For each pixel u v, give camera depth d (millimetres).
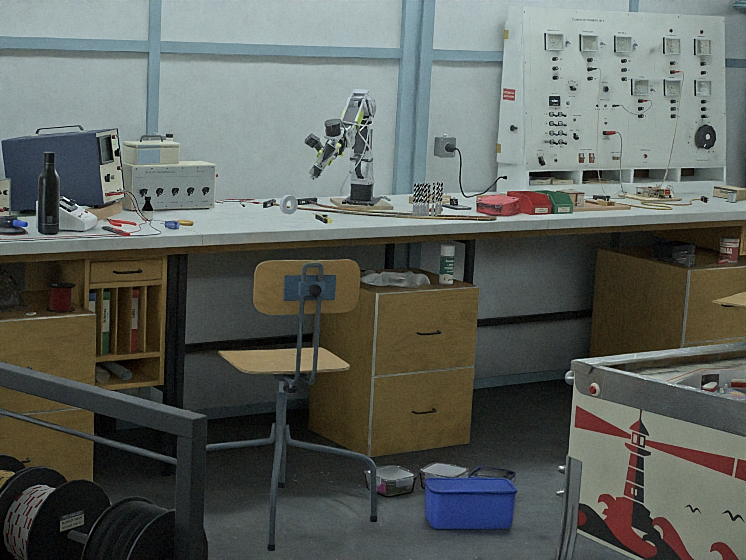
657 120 7333
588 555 5136
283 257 6593
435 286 6180
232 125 6354
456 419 6282
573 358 7581
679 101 7320
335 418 6266
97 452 5977
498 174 7081
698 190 7493
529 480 5909
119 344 5654
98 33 5974
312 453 6109
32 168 5642
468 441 6335
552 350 7499
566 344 7541
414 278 6147
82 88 5977
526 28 6892
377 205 6303
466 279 6335
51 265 5670
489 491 5305
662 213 6642
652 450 3452
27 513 1997
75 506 2009
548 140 6982
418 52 6765
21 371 2026
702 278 6899
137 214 5828
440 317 6149
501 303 7278
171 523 1909
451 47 6874
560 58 7002
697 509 3348
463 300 6196
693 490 3355
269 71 6403
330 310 5051
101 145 5627
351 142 6102
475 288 6219
